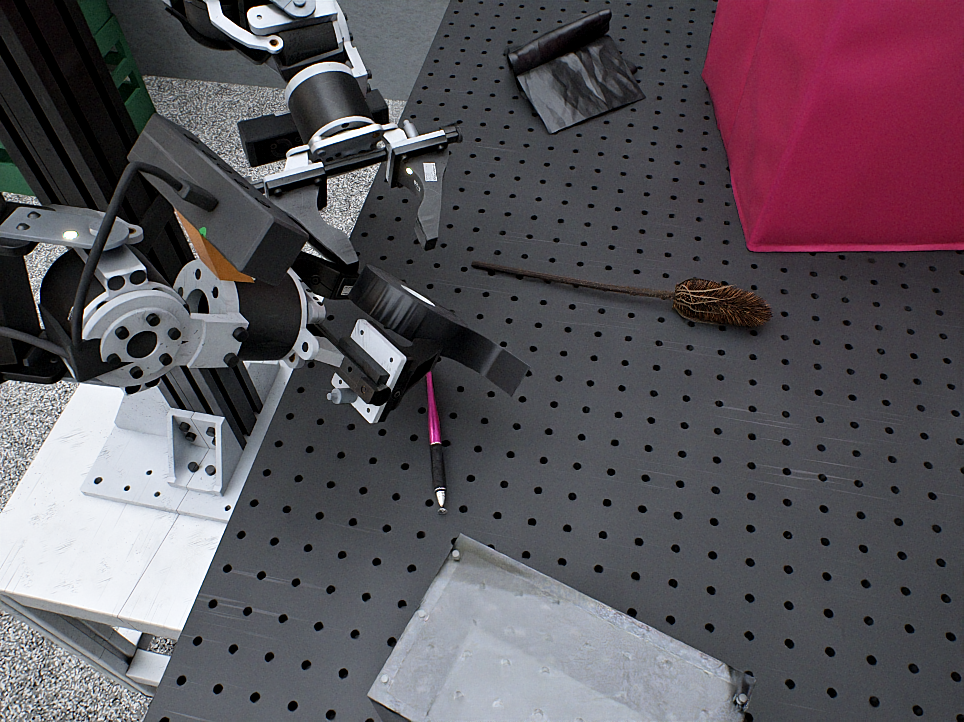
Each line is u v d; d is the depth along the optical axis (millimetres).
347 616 531
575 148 804
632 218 743
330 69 579
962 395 619
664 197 759
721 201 753
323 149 568
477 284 701
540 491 588
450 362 652
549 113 822
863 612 522
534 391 632
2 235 359
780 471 585
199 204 368
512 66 838
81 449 881
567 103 828
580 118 824
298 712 496
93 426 898
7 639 1232
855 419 609
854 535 554
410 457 600
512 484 585
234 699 502
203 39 645
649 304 682
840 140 610
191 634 527
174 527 822
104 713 1164
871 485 576
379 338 451
